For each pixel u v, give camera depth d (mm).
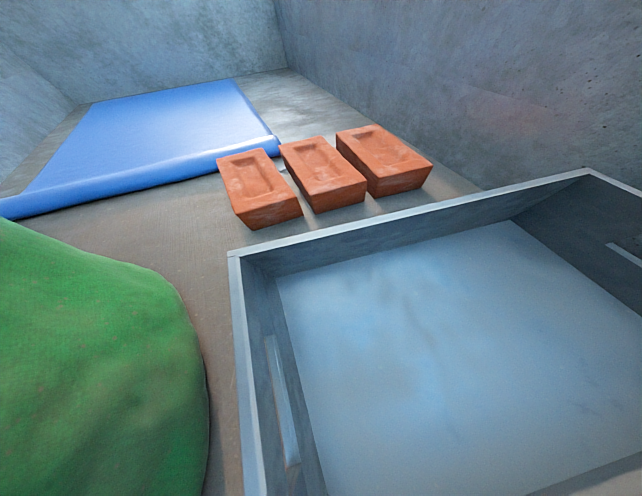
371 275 256
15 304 115
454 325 213
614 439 155
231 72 942
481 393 178
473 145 330
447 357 196
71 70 784
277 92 765
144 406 135
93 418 109
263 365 134
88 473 100
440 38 300
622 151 198
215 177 442
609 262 211
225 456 174
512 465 151
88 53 759
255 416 106
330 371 197
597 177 195
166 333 190
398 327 216
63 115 781
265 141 446
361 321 223
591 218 210
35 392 96
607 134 201
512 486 145
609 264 211
